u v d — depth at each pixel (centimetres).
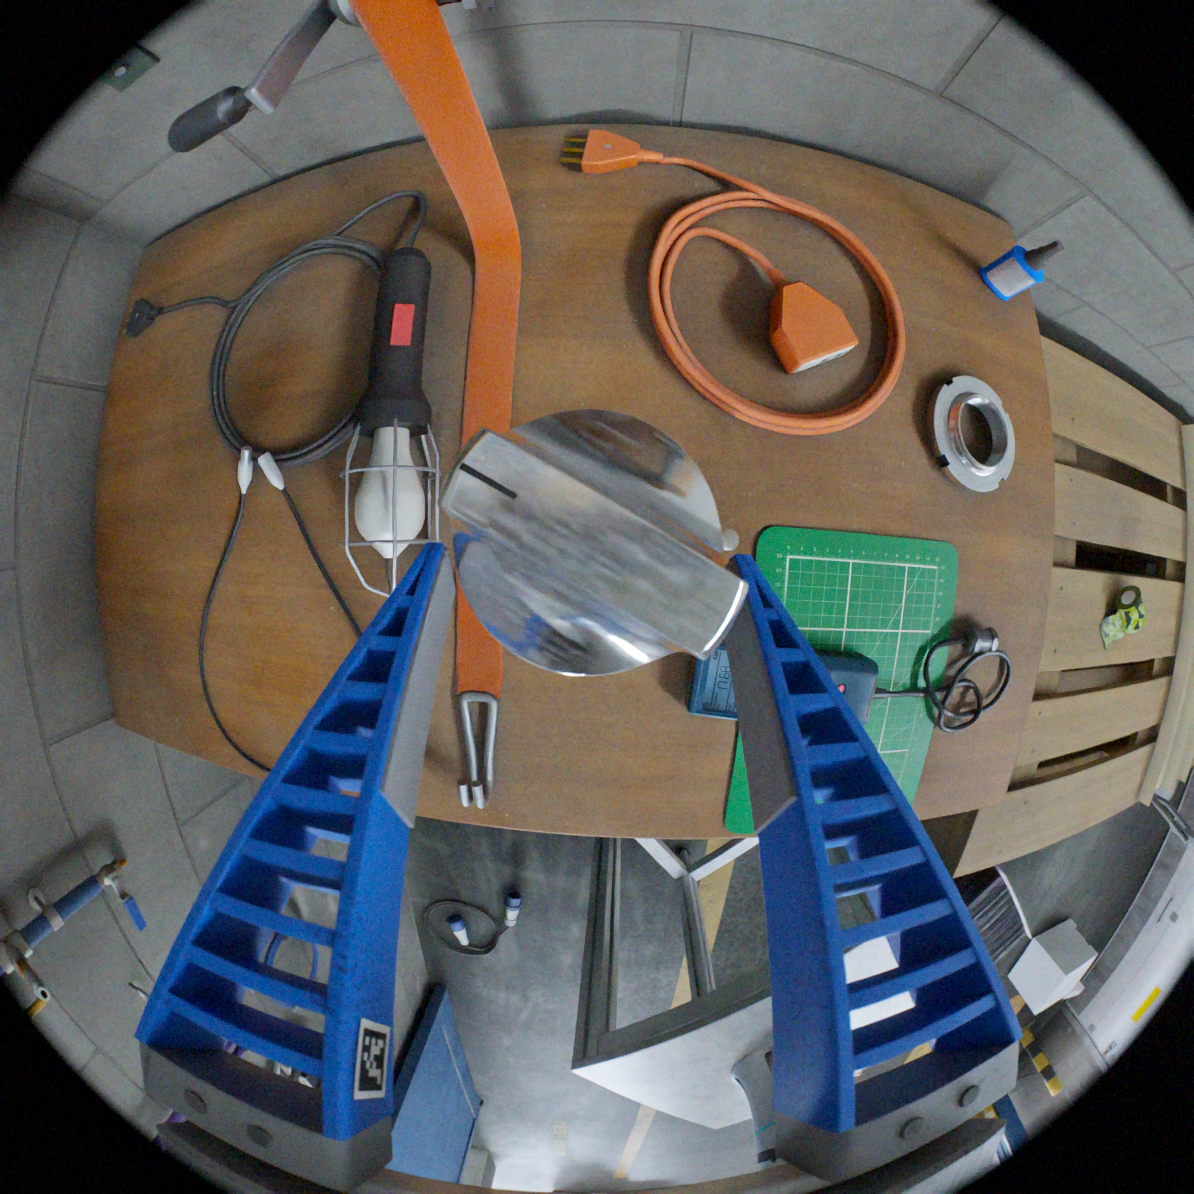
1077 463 58.4
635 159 30.1
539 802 37.6
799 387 32.8
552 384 33.9
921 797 35.9
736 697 10.7
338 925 5.4
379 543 29.1
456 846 135.5
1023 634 33.7
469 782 36.8
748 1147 163.2
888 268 30.9
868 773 7.9
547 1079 152.2
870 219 30.4
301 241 33.2
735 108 27.4
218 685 38.5
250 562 36.8
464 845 135.3
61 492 32.6
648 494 11.6
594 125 30.7
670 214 31.7
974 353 31.2
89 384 33.7
